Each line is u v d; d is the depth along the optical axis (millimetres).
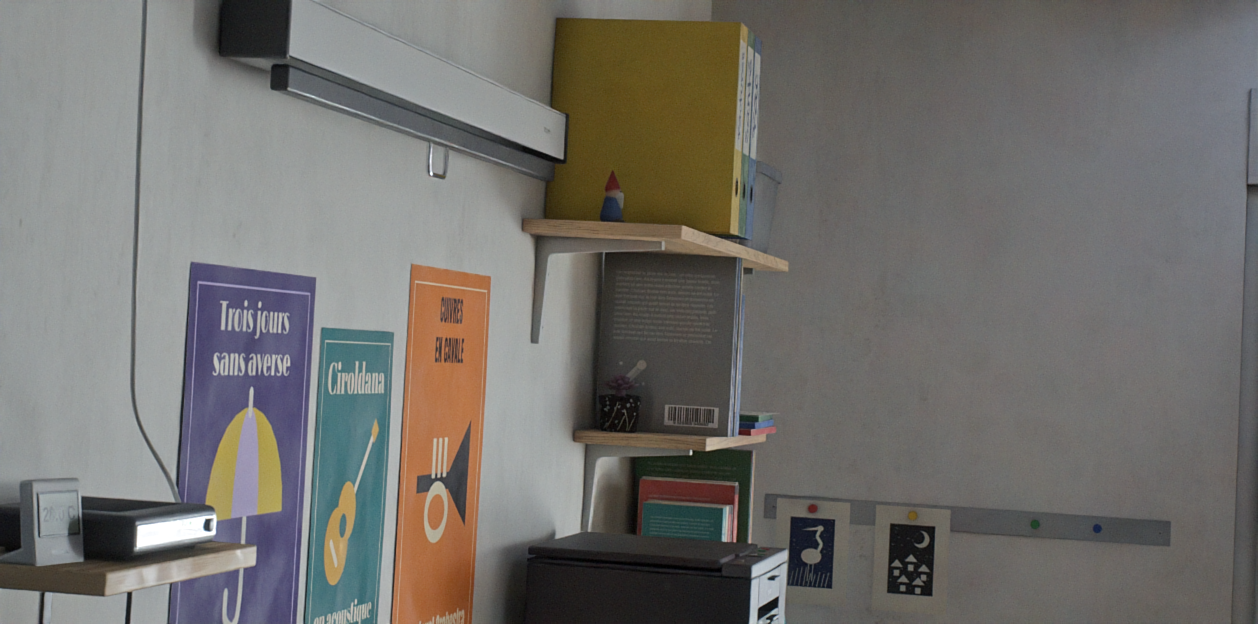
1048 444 5255
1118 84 5277
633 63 4014
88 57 2279
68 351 2261
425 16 3330
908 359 5334
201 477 2588
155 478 2473
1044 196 5295
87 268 2294
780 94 5439
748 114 4090
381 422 3197
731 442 4505
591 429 4392
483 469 3718
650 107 4002
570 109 4031
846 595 5327
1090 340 5251
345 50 2761
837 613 5329
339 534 3047
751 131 4128
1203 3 5249
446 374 3492
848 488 5343
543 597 3838
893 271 5355
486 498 3742
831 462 5355
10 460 2153
